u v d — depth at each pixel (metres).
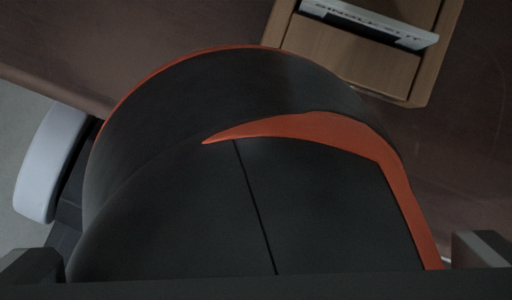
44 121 1.024
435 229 0.361
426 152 0.358
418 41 0.307
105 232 0.152
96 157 0.228
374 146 0.151
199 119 0.193
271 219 0.135
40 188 1.033
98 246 0.151
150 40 0.355
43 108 1.215
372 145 0.151
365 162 0.146
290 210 0.136
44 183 1.029
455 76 0.356
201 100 0.202
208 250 0.135
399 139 0.358
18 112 1.216
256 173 0.143
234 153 0.149
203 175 0.146
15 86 1.213
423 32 0.297
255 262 0.132
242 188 0.141
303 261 0.131
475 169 0.359
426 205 0.360
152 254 0.139
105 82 0.357
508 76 0.355
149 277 0.137
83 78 0.357
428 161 0.359
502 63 0.355
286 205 0.137
